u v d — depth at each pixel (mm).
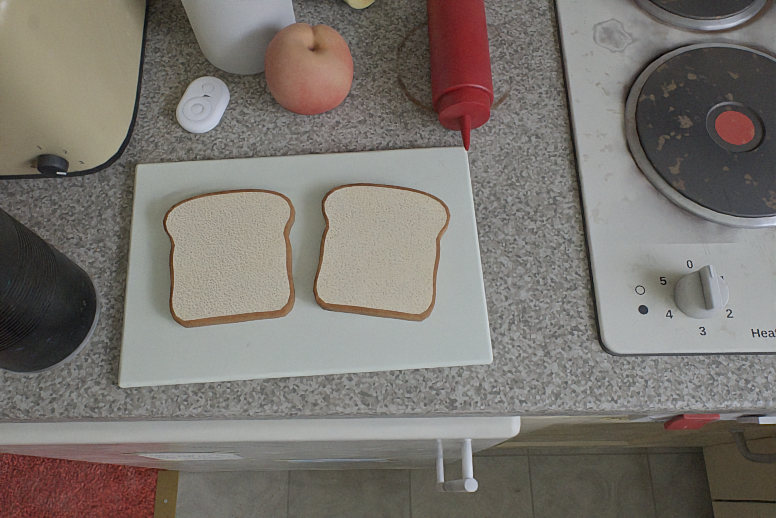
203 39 580
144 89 606
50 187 569
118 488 1305
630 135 578
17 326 432
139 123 593
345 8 640
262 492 1302
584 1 637
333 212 537
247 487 1305
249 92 605
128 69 568
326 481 1310
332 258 523
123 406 502
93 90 506
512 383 509
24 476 1313
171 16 636
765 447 1010
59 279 465
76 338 503
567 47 617
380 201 541
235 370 503
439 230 532
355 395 506
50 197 566
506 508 1293
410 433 551
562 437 1056
